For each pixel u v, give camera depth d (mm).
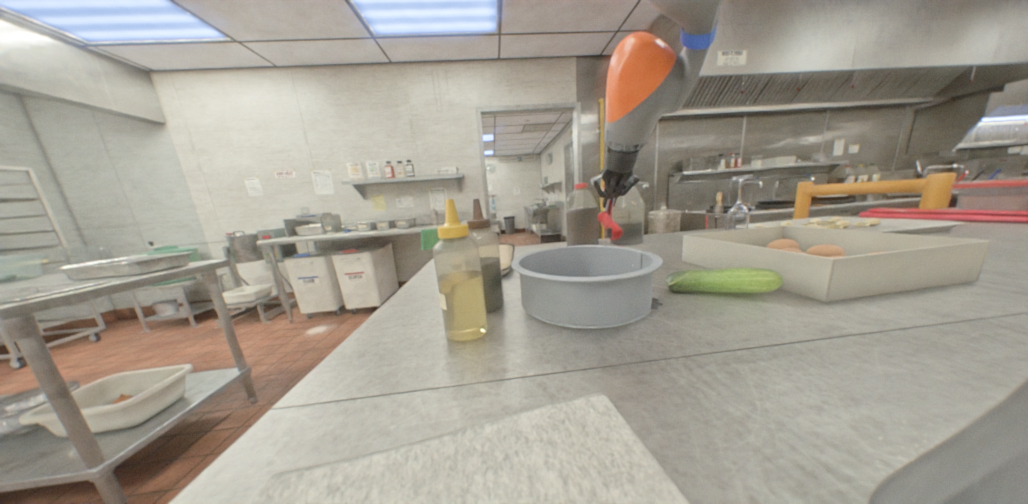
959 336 296
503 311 458
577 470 161
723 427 207
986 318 329
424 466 174
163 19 2098
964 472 111
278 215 3171
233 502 179
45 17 1992
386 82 2981
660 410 228
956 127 3346
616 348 323
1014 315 329
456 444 188
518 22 2437
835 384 241
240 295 2756
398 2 2107
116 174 2925
